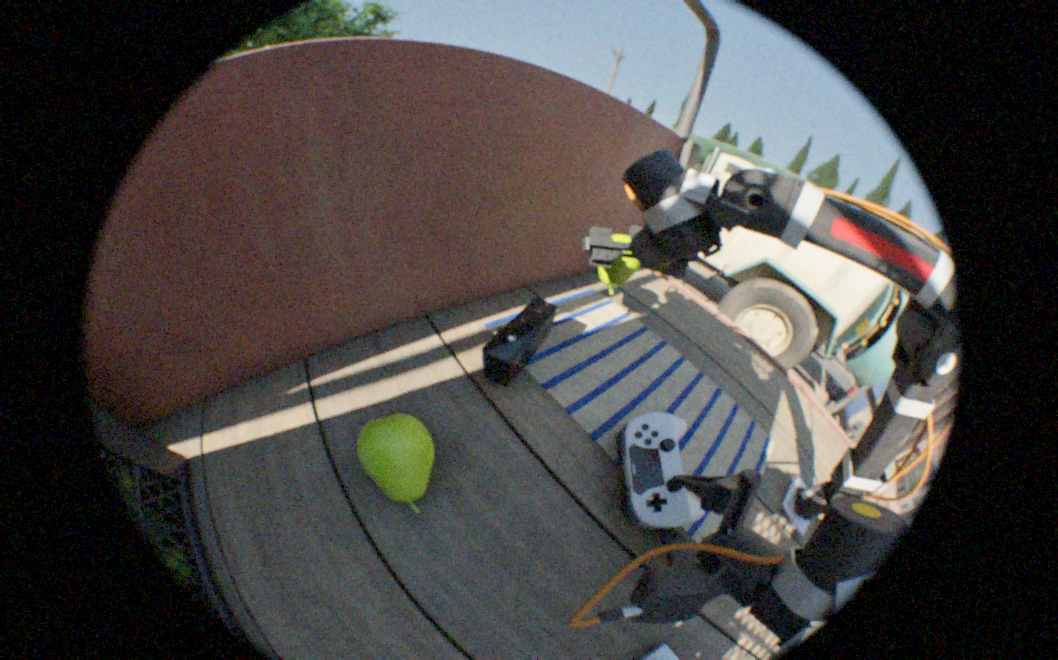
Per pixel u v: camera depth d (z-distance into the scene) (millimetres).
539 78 189
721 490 136
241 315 202
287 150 127
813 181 6674
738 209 143
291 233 191
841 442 314
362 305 319
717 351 470
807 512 183
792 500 219
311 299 260
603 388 358
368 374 314
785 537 181
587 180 375
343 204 207
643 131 333
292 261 212
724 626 99
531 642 115
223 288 167
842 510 50
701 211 176
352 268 271
